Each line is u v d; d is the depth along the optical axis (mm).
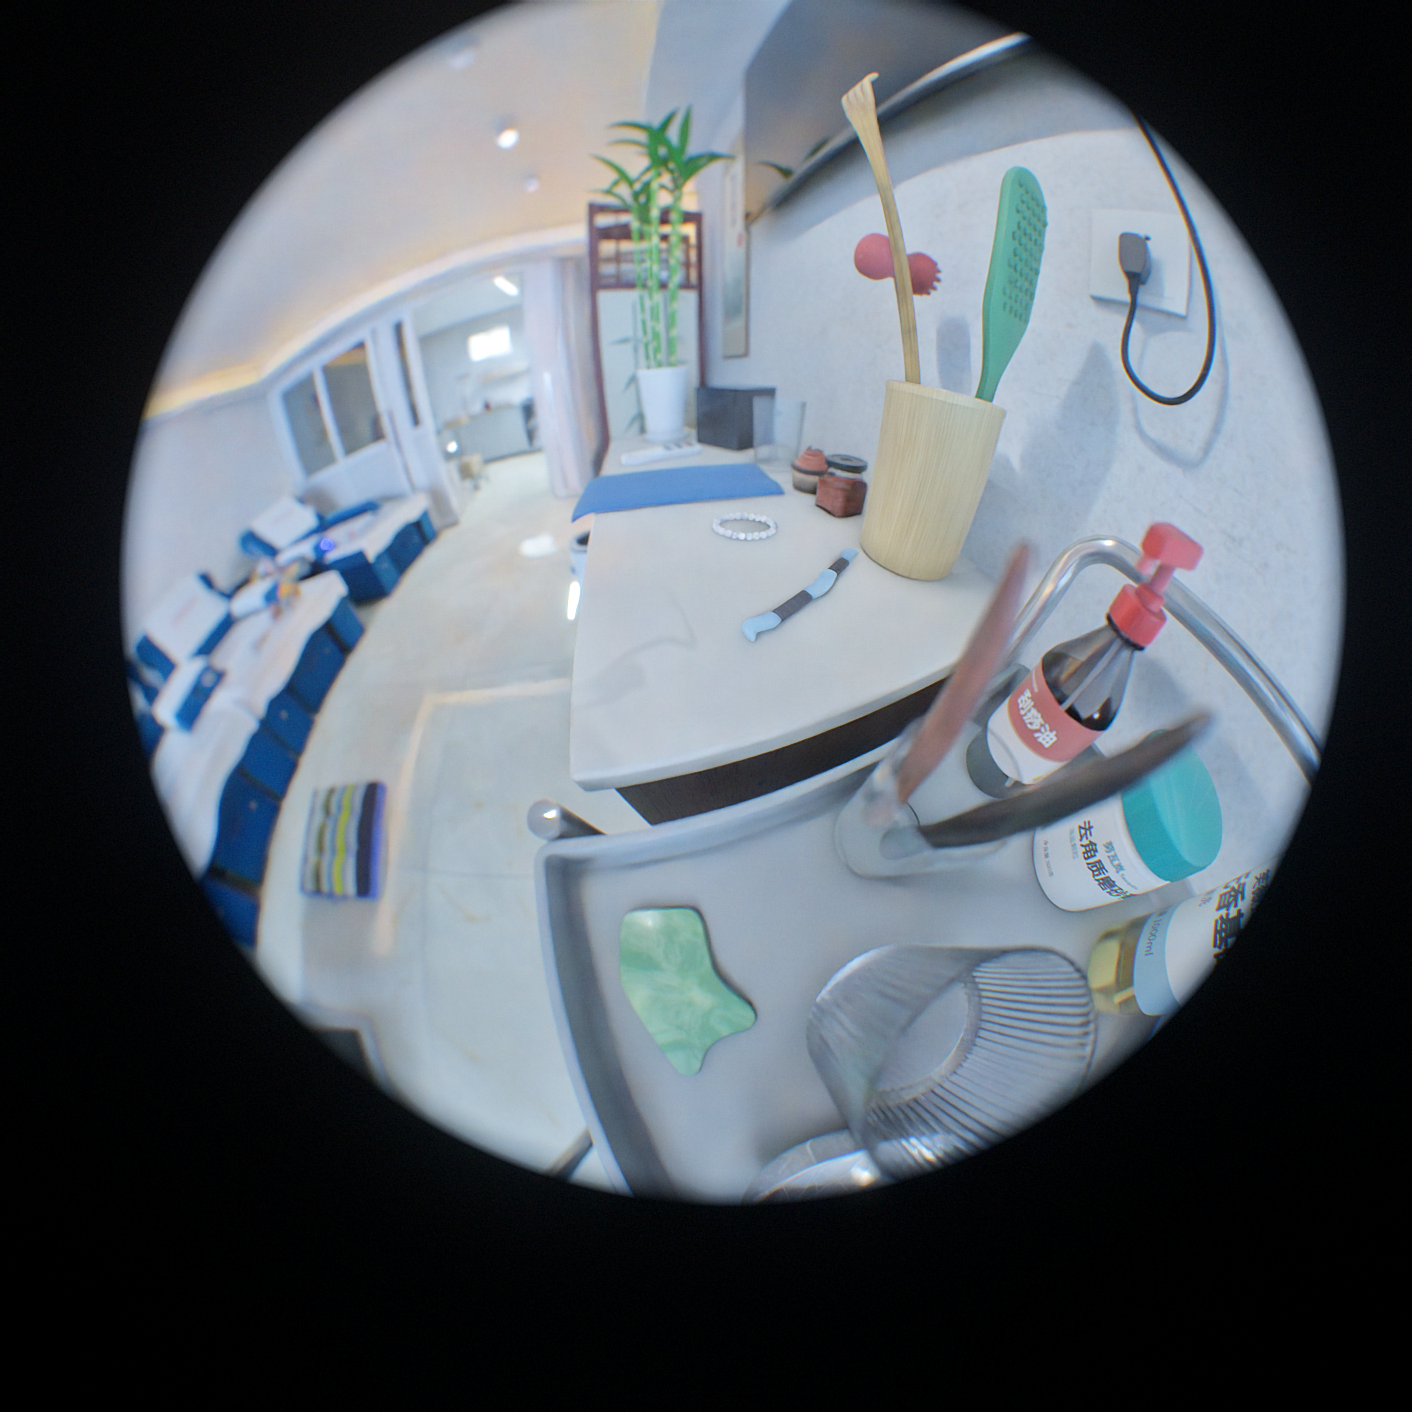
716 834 141
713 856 133
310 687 670
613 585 272
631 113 401
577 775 140
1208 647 55
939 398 187
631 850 127
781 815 151
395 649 1113
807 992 72
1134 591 73
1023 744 116
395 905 316
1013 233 81
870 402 419
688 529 355
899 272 152
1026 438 213
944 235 189
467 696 983
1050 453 193
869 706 187
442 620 1316
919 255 188
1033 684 118
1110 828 59
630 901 110
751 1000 71
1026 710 118
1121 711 141
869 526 299
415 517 1756
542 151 488
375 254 551
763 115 230
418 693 945
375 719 789
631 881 119
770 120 227
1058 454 185
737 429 605
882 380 381
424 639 1195
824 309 443
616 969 79
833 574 275
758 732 166
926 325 276
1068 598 200
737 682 194
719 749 159
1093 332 110
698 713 176
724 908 111
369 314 932
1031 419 201
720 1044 51
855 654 211
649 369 649
